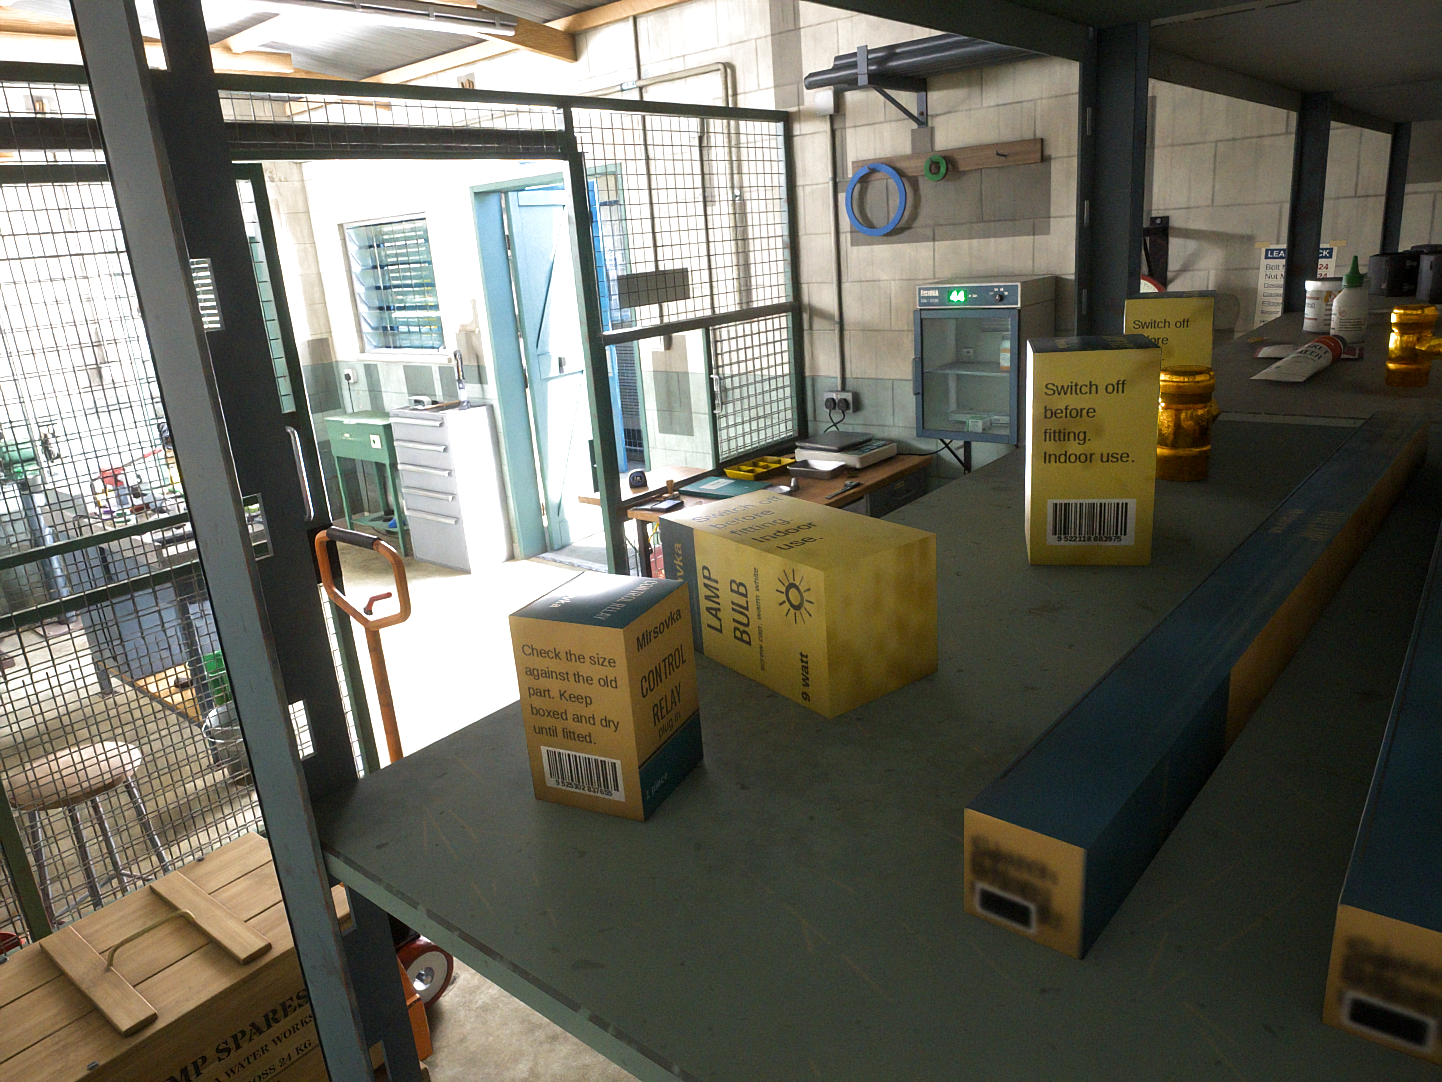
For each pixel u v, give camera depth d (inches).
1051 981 9.57
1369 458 22.05
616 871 11.83
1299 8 30.93
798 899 11.07
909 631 15.74
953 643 17.42
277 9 141.71
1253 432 31.06
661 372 192.66
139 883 121.93
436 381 241.75
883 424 163.68
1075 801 10.17
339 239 252.25
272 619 13.17
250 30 187.64
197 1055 70.04
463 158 113.89
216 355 12.17
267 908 79.99
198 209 11.78
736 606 16.47
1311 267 60.60
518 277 223.94
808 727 14.89
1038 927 10.01
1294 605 15.28
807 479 148.91
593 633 12.17
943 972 9.81
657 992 9.85
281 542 13.13
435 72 209.70
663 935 10.67
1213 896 10.55
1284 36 36.28
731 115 148.45
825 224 160.34
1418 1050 8.30
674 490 149.71
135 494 177.35
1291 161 117.07
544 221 229.36
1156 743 11.13
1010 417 135.22
